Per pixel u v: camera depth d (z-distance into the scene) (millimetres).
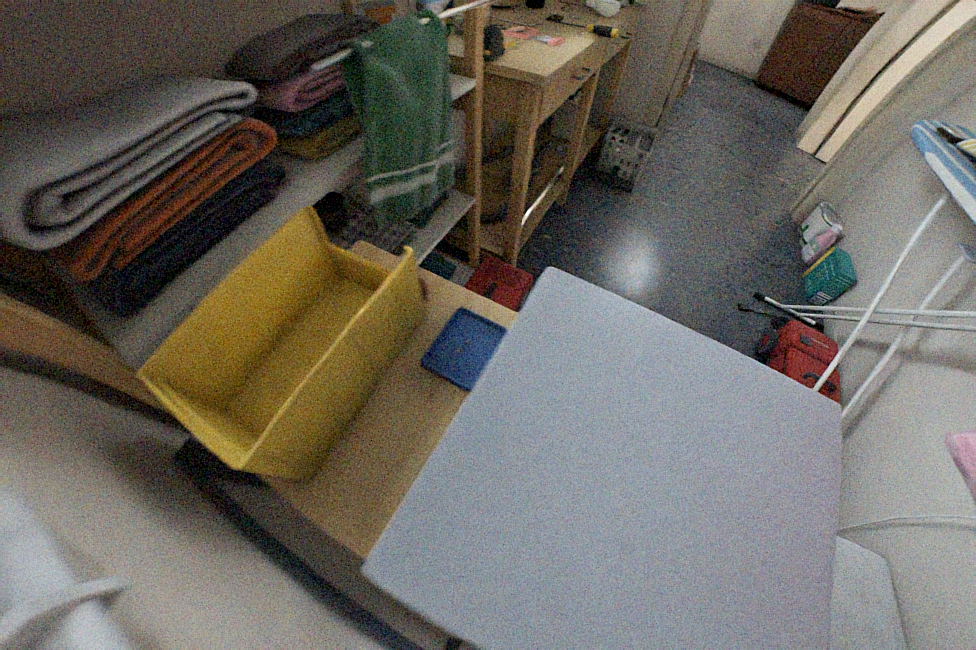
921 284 924
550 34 888
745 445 224
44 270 408
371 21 478
